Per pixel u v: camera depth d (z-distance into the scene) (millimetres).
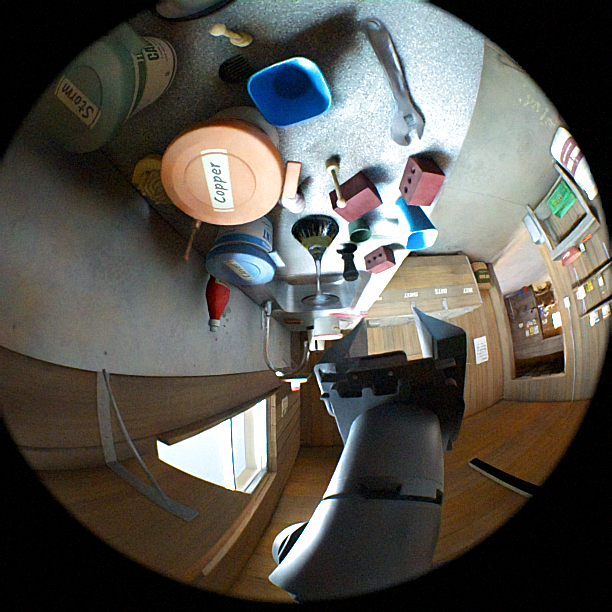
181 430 303
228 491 159
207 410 439
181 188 164
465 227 1455
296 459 1508
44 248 91
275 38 72
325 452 1648
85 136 60
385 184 285
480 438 851
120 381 209
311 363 2308
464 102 92
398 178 267
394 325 2228
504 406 1130
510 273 2340
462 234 1573
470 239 1625
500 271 2306
